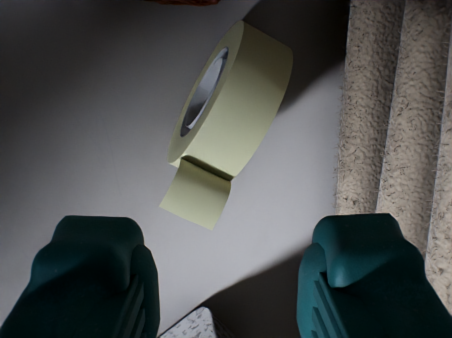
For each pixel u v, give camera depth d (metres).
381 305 0.091
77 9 0.224
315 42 0.241
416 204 0.192
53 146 0.239
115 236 0.099
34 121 0.235
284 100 0.246
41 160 0.240
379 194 0.202
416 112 0.185
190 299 0.267
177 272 0.262
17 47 0.226
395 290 0.094
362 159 0.210
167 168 0.248
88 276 0.093
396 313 0.090
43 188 0.243
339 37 0.241
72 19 0.225
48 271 0.094
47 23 0.224
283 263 0.268
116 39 0.229
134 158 0.245
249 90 0.188
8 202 0.242
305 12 0.237
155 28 0.230
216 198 0.196
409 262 0.095
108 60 0.231
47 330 0.088
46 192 0.244
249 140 0.191
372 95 0.203
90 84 0.233
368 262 0.094
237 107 0.187
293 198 0.259
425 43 0.180
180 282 0.264
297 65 0.242
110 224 0.101
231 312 0.271
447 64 0.180
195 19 0.231
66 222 0.102
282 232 0.263
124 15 0.227
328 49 0.242
